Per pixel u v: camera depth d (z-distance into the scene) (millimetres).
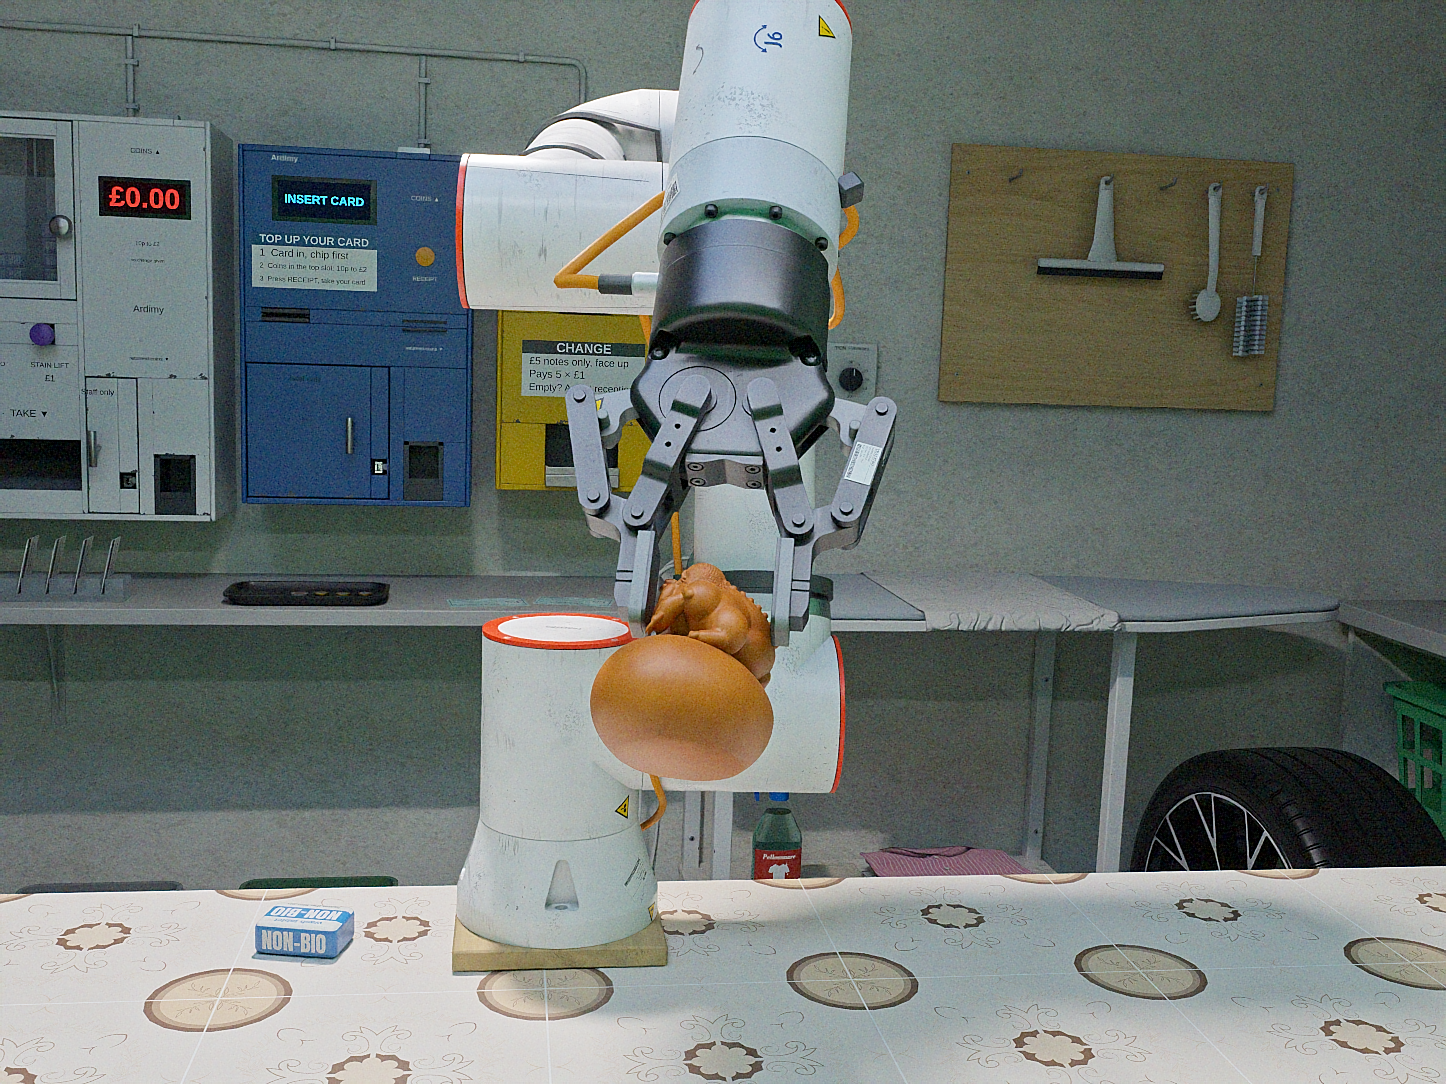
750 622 549
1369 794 2274
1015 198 2587
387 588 2293
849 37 672
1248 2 2633
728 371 587
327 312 2265
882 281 2600
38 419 2220
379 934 1045
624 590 548
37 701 2471
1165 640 2787
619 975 992
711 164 605
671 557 2610
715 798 2300
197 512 2277
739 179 597
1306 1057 909
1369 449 2798
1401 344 2777
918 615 2257
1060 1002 975
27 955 990
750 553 1031
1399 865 2168
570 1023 920
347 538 2515
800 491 558
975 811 2775
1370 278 2748
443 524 2537
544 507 2561
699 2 669
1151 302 2655
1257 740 2848
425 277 2281
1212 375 2694
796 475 558
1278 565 2802
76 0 2326
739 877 2624
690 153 618
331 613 2194
